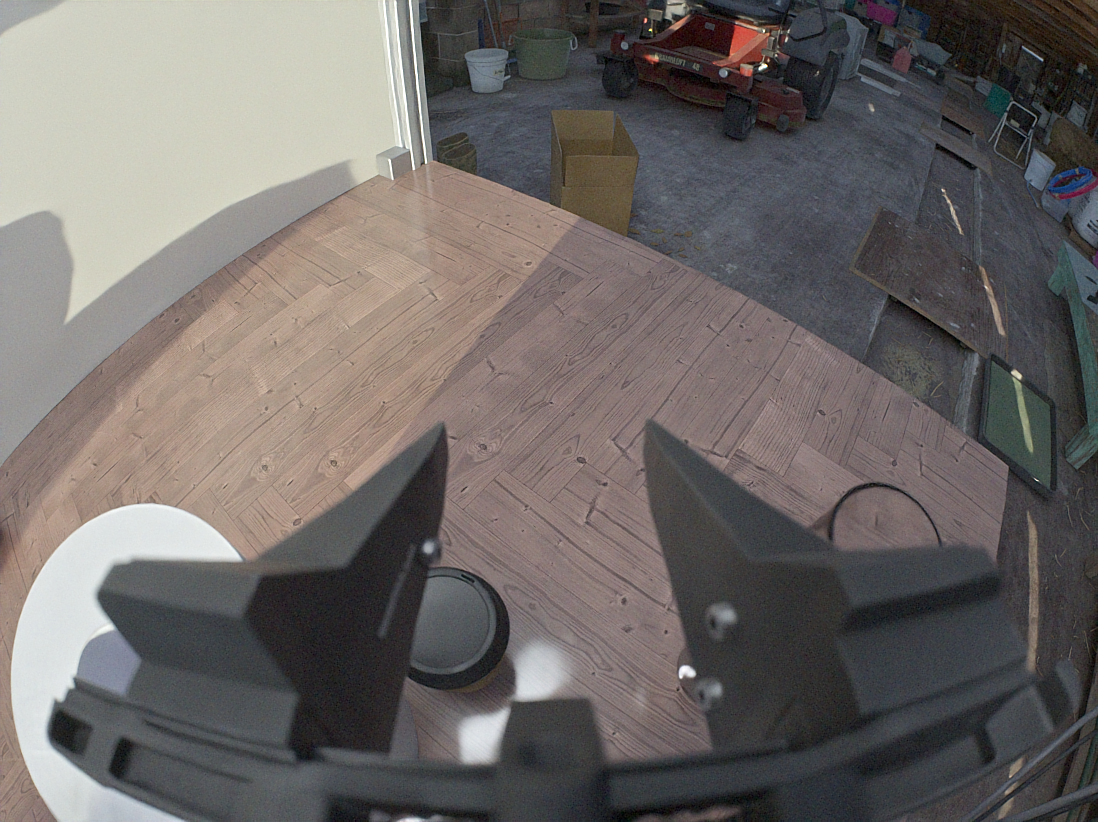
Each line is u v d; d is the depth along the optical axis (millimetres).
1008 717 51
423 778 56
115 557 156
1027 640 1022
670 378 486
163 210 470
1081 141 3329
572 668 332
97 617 140
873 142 3070
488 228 625
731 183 2348
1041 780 745
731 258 1950
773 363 503
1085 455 1322
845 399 478
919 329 1879
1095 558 1087
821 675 53
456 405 461
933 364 1758
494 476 420
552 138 1733
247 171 540
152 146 411
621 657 337
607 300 548
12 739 219
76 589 145
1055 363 1751
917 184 2701
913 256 2093
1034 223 2776
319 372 481
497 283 560
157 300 526
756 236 2063
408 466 103
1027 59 9025
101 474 400
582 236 618
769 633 68
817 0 2161
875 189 2528
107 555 156
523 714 52
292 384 471
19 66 205
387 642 88
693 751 297
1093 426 1220
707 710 91
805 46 2549
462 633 245
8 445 396
